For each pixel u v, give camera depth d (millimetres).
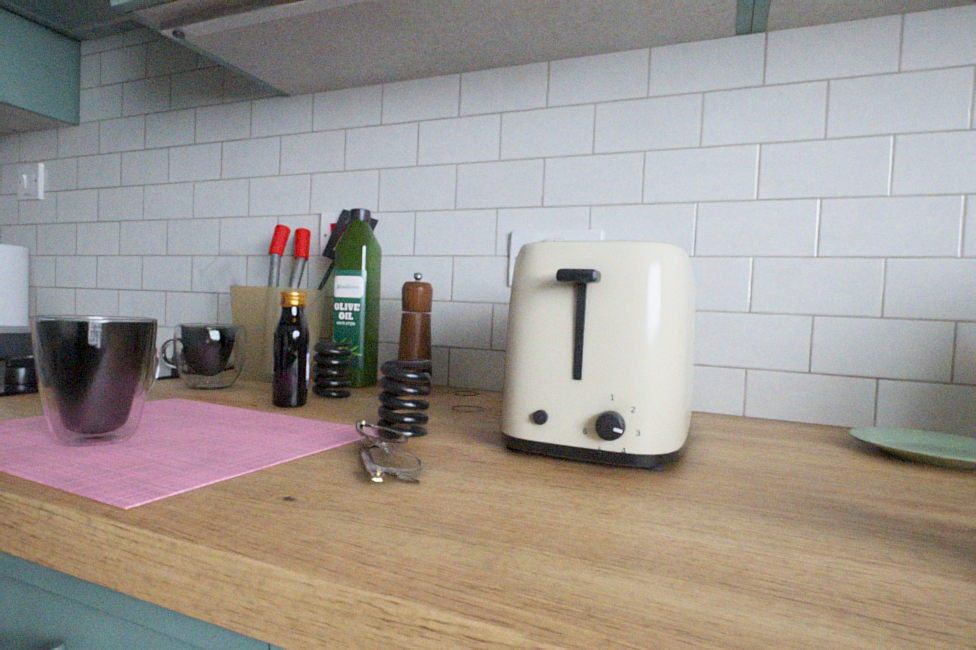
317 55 861
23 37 1158
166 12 750
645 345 448
